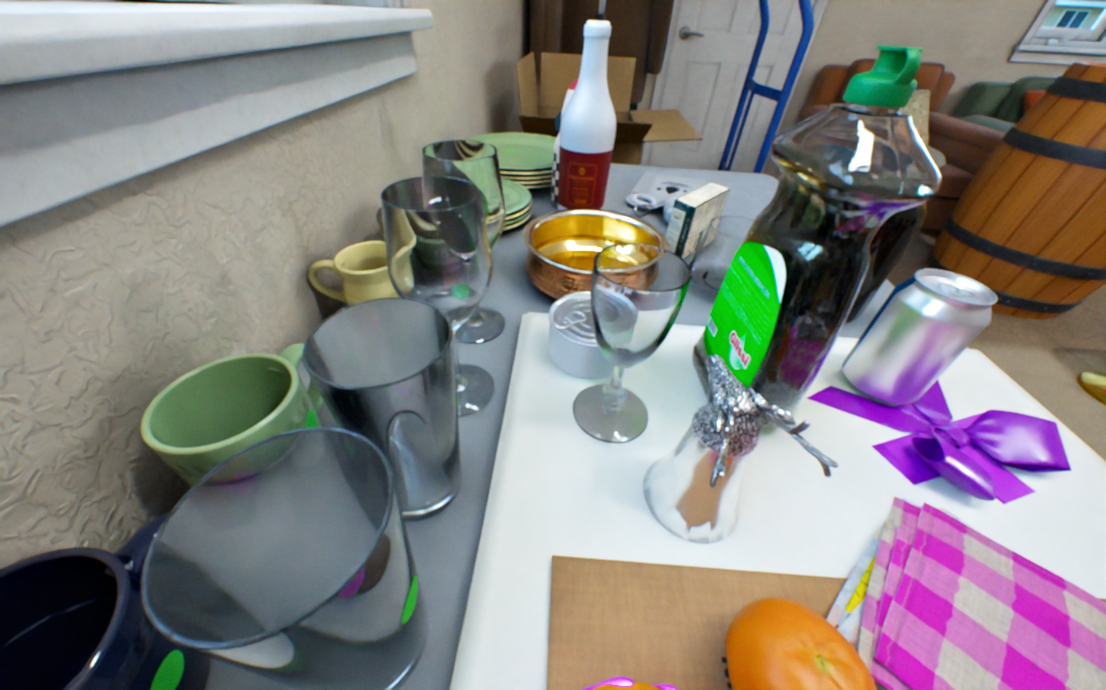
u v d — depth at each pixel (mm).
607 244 624
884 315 357
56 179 210
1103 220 1547
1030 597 241
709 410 240
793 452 334
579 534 275
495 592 246
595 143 568
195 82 281
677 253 612
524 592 246
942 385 405
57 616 201
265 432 246
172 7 277
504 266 582
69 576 193
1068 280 1702
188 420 276
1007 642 222
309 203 435
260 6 377
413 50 636
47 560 183
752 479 313
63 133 211
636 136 1150
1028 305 1816
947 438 340
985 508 303
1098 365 1625
